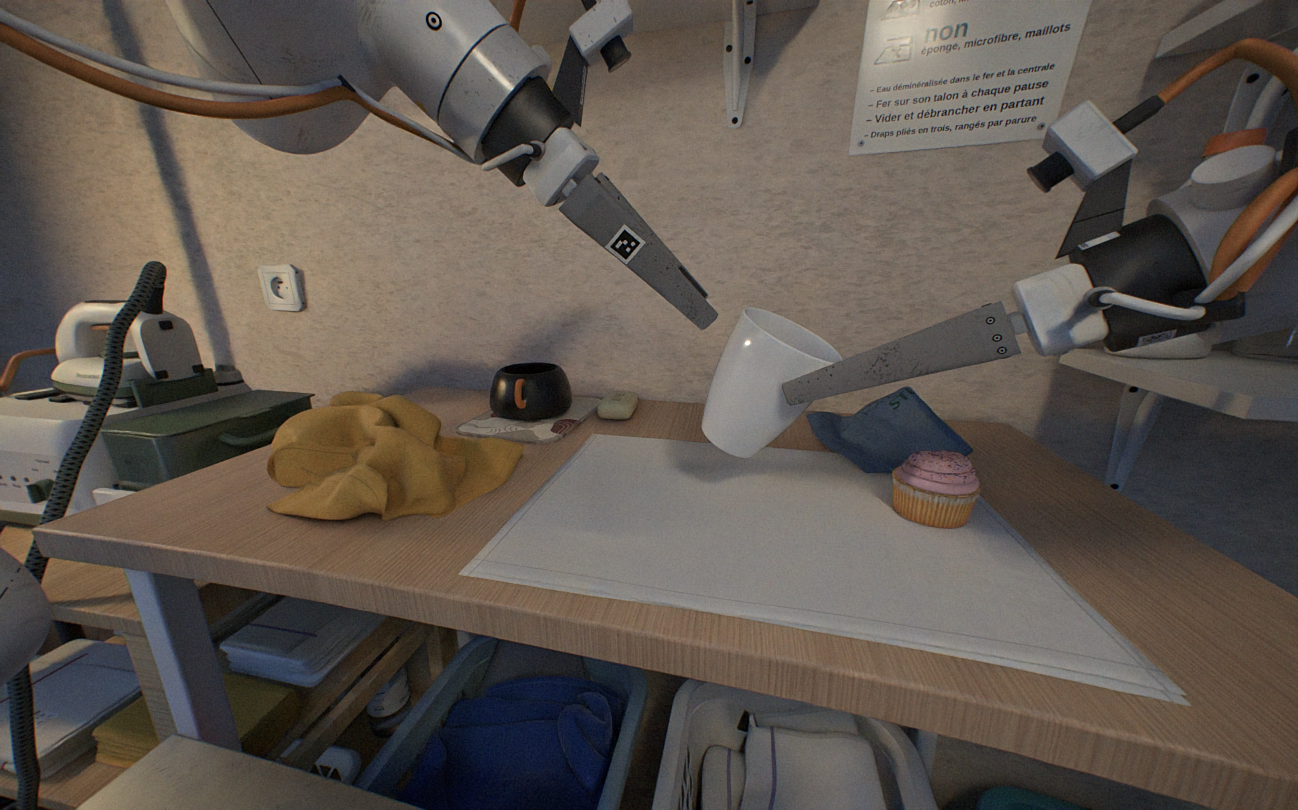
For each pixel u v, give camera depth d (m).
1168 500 0.637
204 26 0.219
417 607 0.328
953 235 0.612
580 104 0.310
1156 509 0.643
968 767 0.819
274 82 0.242
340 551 0.368
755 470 0.499
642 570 0.337
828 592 0.313
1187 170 0.546
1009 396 0.647
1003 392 0.648
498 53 0.278
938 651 0.268
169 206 0.925
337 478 0.435
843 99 0.603
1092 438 0.637
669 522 0.401
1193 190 0.216
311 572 0.347
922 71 0.574
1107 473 0.642
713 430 0.384
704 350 0.737
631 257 0.314
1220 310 0.208
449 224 0.788
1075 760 0.237
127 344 1.060
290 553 0.367
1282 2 0.433
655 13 0.590
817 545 0.366
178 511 0.434
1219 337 0.230
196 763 0.421
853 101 0.601
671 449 0.558
